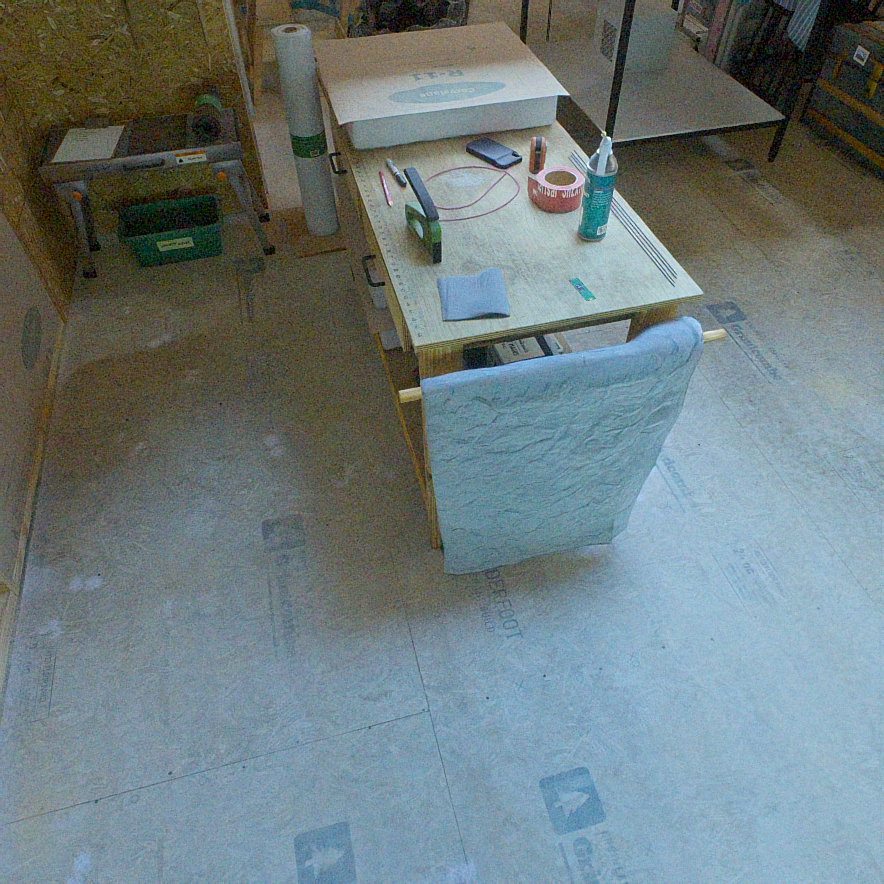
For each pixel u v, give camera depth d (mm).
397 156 1839
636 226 1591
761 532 1979
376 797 1529
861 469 2126
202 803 1526
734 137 3619
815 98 3563
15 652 1768
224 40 2658
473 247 1546
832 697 1660
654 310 1481
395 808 1514
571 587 1870
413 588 1875
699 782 1540
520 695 1676
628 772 1556
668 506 2044
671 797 1520
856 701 1653
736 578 1881
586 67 3691
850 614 1805
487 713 1648
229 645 1773
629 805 1511
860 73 3265
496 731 1620
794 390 2361
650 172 3383
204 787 1548
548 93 1877
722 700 1661
